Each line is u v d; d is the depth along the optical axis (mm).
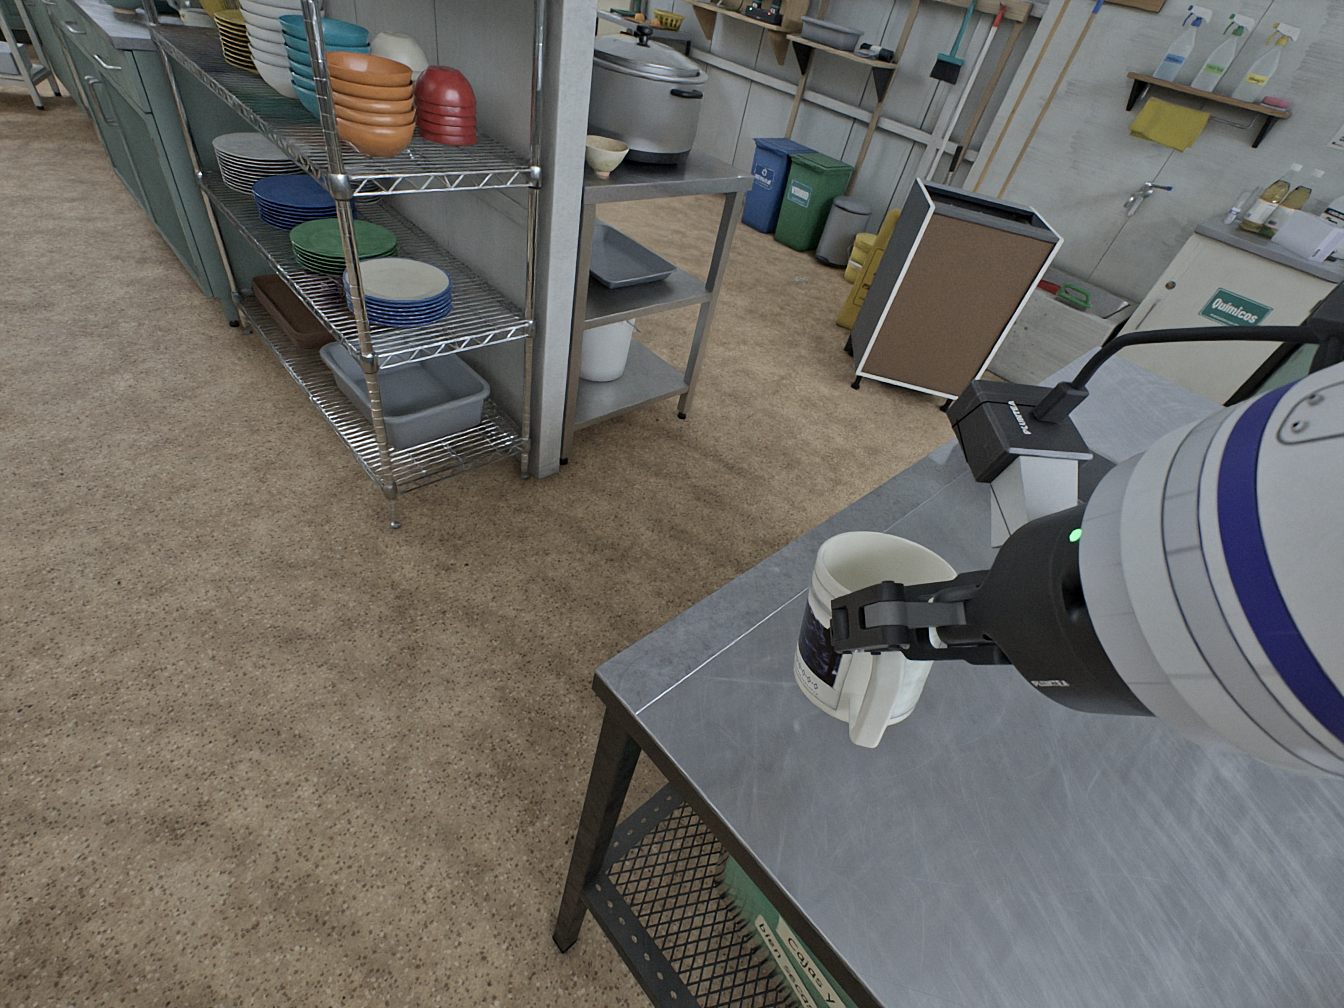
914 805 463
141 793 1144
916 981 380
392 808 1203
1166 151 2838
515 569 1690
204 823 1128
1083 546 179
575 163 1378
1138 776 519
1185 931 432
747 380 2686
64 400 1841
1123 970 407
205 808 1145
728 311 3171
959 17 3274
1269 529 130
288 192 1718
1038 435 253
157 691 1282
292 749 1248
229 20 1381
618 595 1690
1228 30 2569
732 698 502
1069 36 2936
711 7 3950
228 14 1446
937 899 418
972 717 531
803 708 507
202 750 1216
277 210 1680
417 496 1821
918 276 2412
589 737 1381
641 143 1584
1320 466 124
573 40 1212
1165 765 532
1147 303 2697
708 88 4535
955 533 715
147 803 1134
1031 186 3263
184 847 1096
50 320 2103
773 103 4210
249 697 1307
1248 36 2535
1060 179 3162
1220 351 2579
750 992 1094
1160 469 162
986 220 2234
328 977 1004
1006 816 471
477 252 1734
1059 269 3307
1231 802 517
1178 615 148
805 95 3979
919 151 3654
